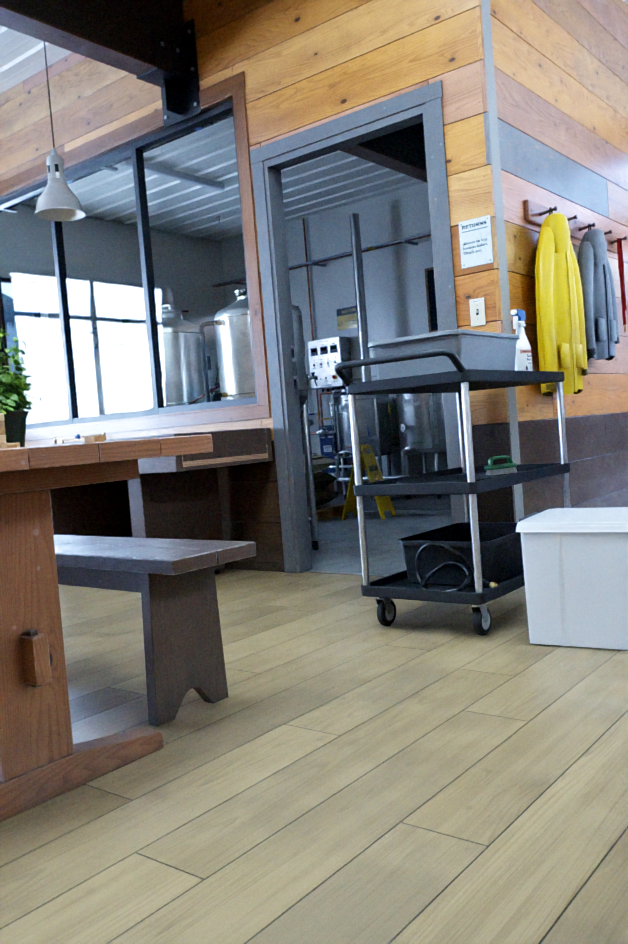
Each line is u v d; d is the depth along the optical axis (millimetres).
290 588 3945
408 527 5931
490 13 3555
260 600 3713
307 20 4021
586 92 4453
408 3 3676
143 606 2170
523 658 2510
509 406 3571
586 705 2067
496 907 1244
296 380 4397
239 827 1565
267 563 4487
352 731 2015
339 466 8502
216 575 4492
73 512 4712
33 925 1293
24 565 1732
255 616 3391
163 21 4397
